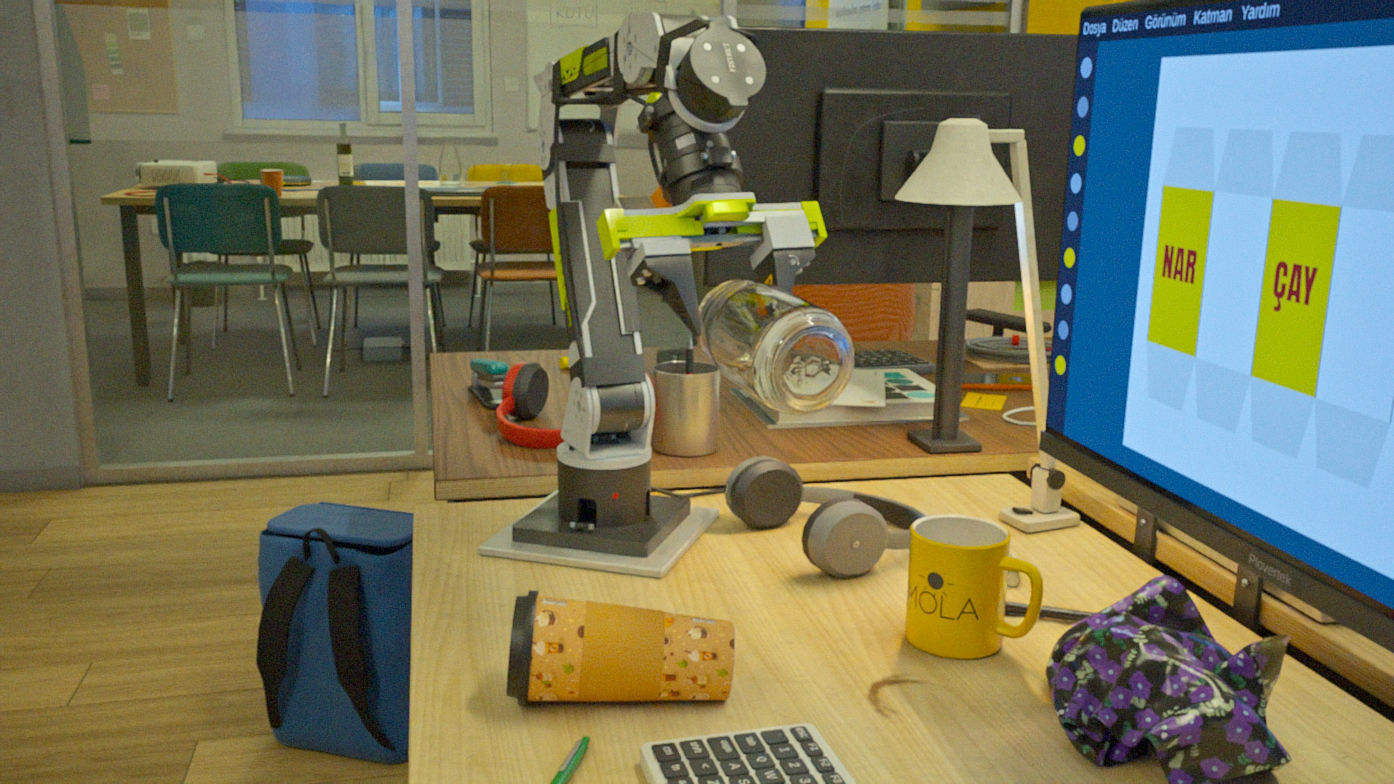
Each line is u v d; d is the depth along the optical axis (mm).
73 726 2325
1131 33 818
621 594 1119
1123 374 839
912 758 851
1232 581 1128
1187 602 963
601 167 1245
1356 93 626
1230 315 727
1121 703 833
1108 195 850
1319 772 847
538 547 1206
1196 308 758
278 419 4475
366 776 2164
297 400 4751
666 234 953
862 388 1709
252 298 7020
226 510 3506
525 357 2018
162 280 6915
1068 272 906
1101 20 853
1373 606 628
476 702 918
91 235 6788
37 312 3550
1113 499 1348
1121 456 845
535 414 1630
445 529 1278
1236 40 715
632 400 1198
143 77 6657
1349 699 951
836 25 4652
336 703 2194
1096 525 1420
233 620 2786
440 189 5120
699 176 965
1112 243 847
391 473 3865
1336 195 641
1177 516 783
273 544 2167
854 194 1595
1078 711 855
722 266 1600
